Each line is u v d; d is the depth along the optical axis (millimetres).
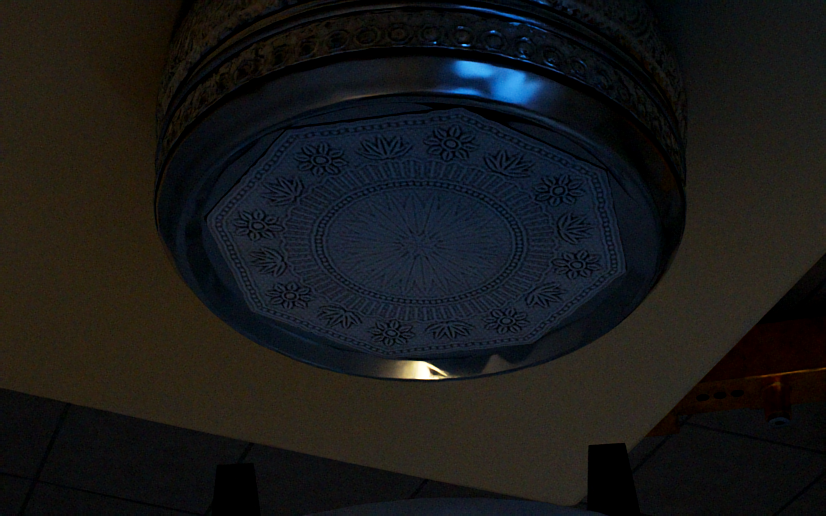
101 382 370
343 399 374
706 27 281
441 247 270
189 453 1915
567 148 251
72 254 333
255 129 246
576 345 288
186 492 1987
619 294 279
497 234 267
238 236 269
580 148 251
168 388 372
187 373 367
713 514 2014
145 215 323
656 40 263
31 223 326
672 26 281
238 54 251
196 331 354
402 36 240
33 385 372
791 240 327
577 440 387
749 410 1827
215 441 1893
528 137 249
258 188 259
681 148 267
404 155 253
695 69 289
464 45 240
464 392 371
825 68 288
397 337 290
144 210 322
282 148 252
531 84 241
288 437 387
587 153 252
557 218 264
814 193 315
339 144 251
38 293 344
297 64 242
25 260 335
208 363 363
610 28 255
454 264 274
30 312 349
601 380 367
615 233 267
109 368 366
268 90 244
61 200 320
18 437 1896
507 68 240
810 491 1970
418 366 297
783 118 299
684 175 272
